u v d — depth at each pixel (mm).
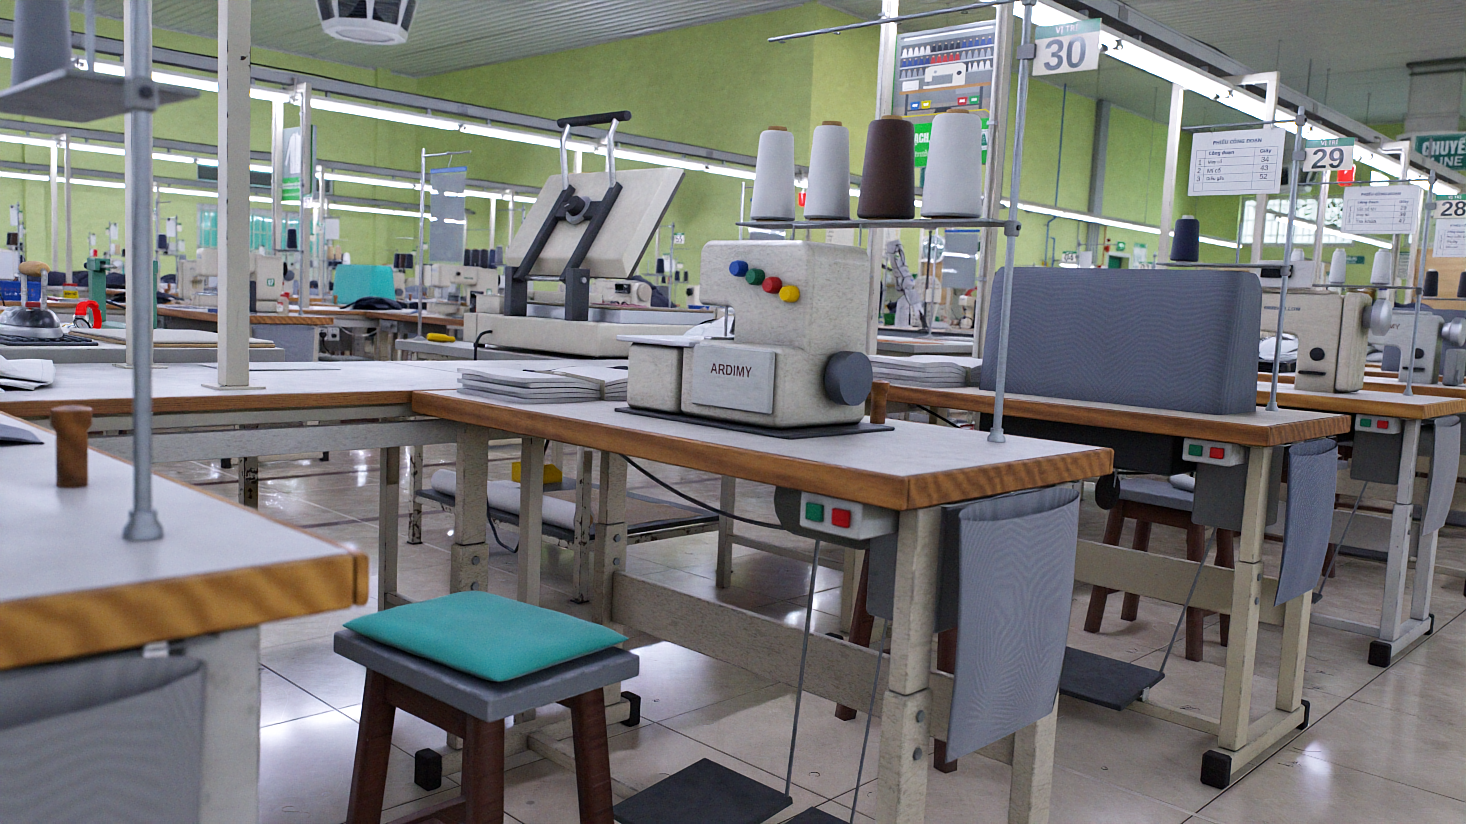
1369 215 3521
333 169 12272
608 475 2345
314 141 6963
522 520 2357
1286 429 2255
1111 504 2575
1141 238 21918
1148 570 2816
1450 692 2973
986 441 1707
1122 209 21196
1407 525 3172
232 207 1899
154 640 717
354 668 2743
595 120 3567
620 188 3534
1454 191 8898
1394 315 4371
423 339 4024
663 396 1812
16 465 1103
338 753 2248
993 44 3646
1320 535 2424
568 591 3539
